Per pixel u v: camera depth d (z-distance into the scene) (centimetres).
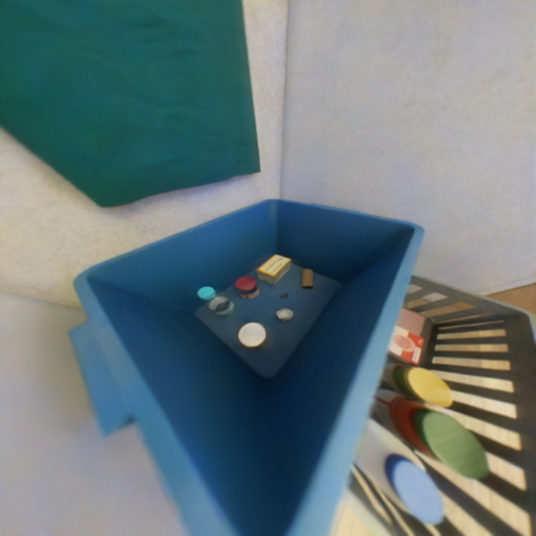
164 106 17.6
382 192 33.3
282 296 48.9
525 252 27.4
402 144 26.4
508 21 15.8
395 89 22.7
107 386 11.8
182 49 15.6
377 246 36.3
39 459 10.4
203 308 48.5
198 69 17.0
